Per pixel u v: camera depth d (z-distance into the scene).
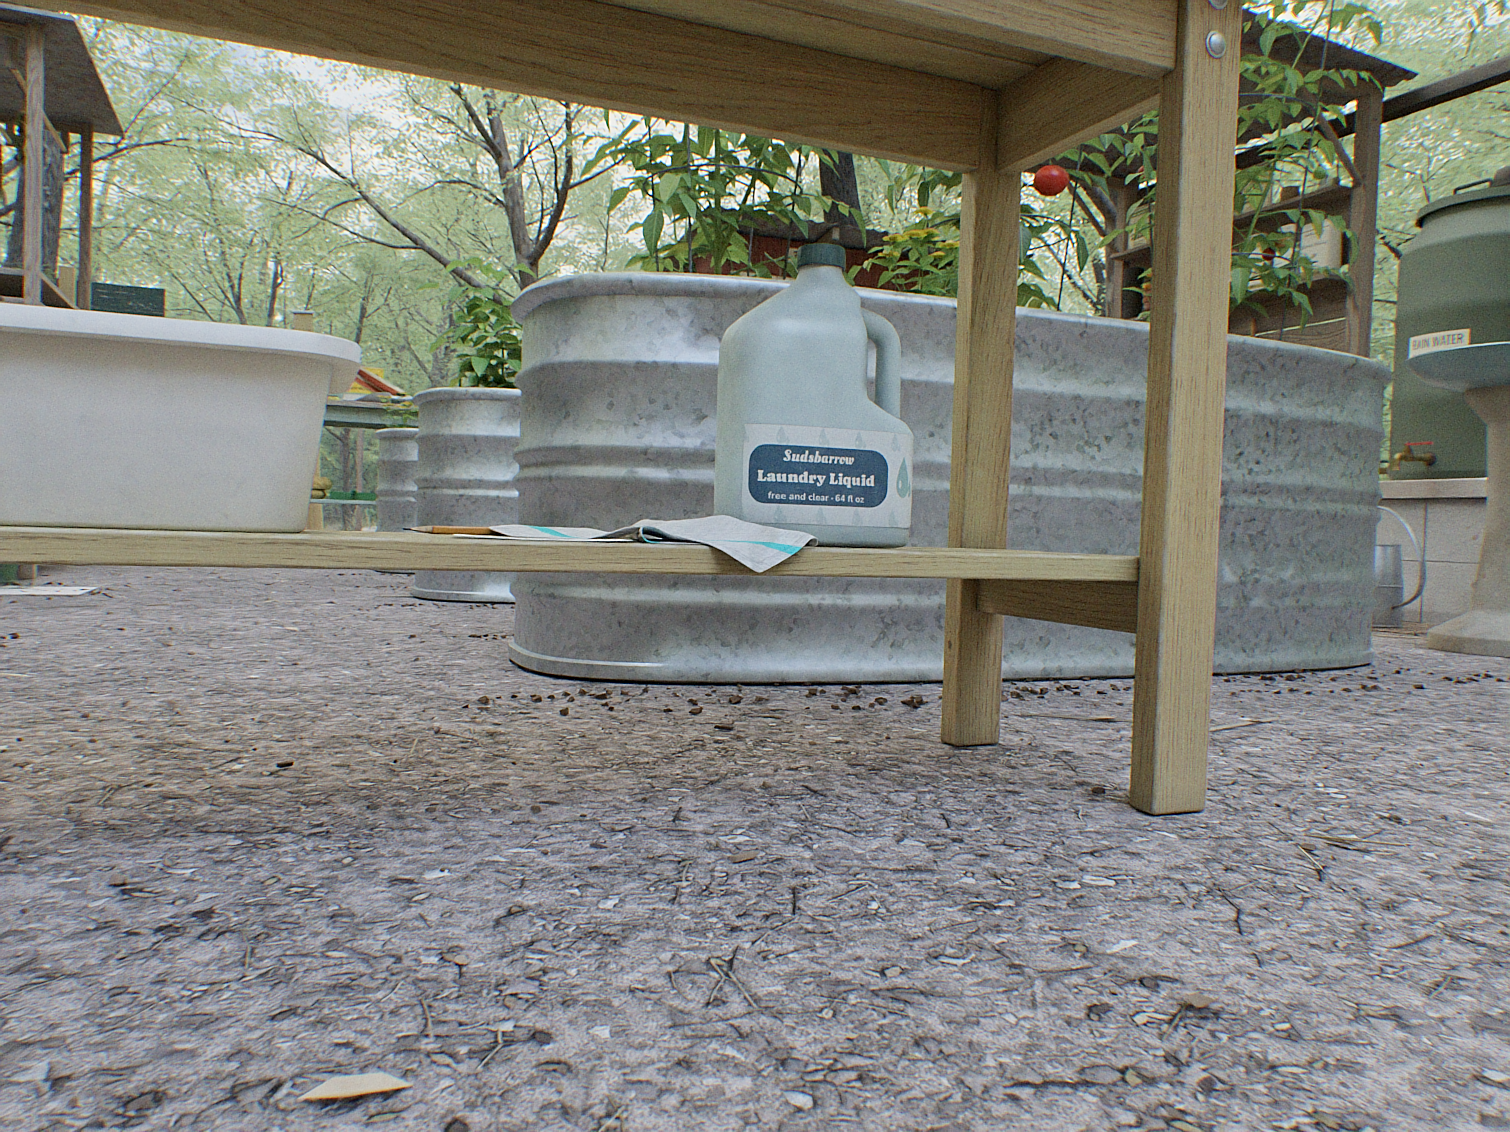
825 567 0.858
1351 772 1.169
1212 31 0.937
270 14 0.938
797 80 1.124
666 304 1.630
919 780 1.064
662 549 0.807
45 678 1.516
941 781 1.063
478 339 3.270
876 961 0.611
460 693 1.504
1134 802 0.970
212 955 0.589
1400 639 2.939
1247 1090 0.480
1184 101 0.932
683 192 1.925
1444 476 3.534
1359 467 2.164
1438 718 1.553
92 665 1.656
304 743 1.142
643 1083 0.469
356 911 0.661
